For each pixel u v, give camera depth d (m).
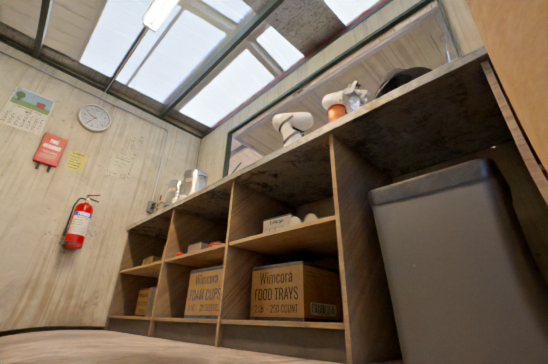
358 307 0.999
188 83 3.067
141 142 3.230
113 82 2.973
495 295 0.780
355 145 1.353
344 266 1.017
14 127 2.449
